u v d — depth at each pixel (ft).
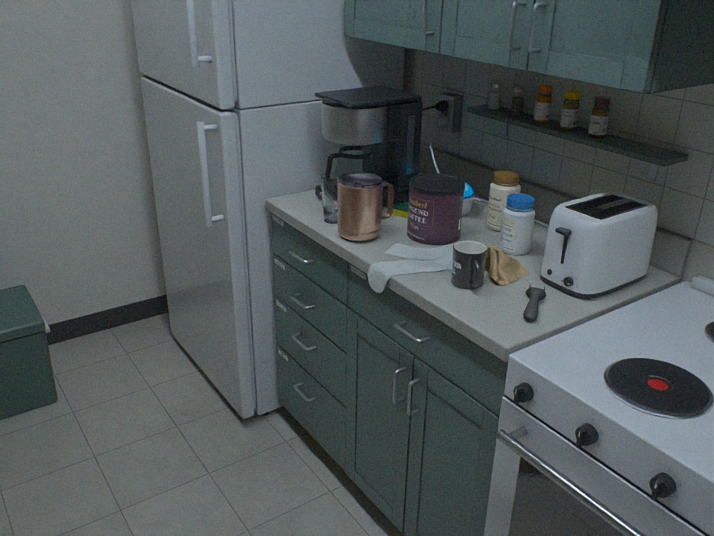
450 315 4.988
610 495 4.027
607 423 3.941
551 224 5.269
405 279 5.477
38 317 8.313
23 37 8.410
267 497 7.348
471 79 7.122
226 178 6.981
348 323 6.393
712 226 5.322
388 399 6.135
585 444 4.026
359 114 6.386
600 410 3.975
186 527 6.951
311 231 6.476
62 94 8.906
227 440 8.183
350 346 6.467
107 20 8.886
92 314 10.270
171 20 7.175
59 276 9.776
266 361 8.181
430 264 5.721
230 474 7.658
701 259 5.472
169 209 8.771
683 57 4.474
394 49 7.570
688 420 3.902
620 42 4.440
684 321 4.952
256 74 6.736
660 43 4.278
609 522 3.815
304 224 6.563
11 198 9.019
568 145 6.287
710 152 5.196
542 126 6.113
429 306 5.178
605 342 4.667
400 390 5.902
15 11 8.260
